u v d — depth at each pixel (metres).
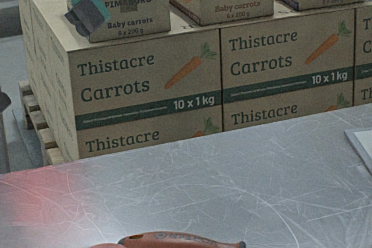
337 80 2.099
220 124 2.054
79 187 0.581
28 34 2.583
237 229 0.512
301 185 0.556
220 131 2.061
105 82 1.927
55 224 0.536
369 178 0.556
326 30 2.036
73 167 0.611
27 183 0.593
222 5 1.959
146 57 1.932
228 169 0.588
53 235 0.523
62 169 0.609
